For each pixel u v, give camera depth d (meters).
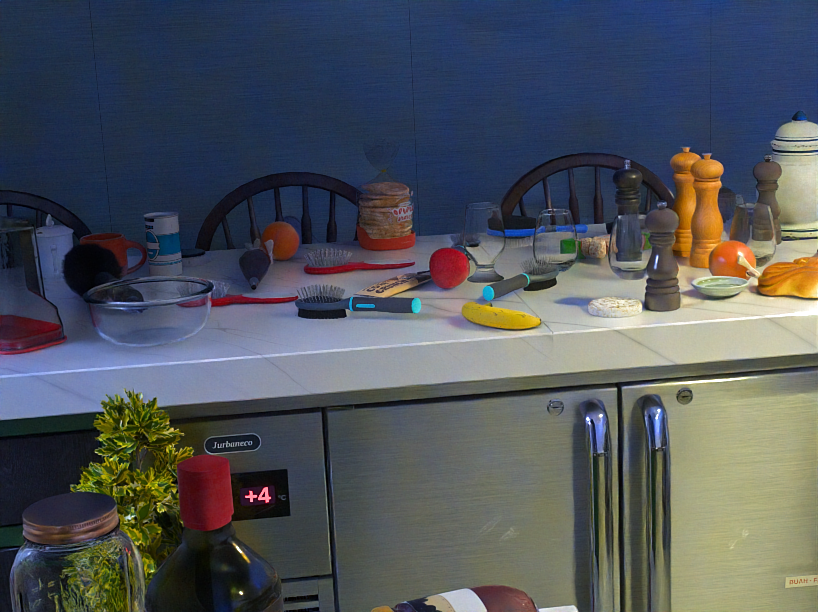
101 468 1.989
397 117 4.142
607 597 2.255
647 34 4.182
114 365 2.108
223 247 4.163
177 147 4.080
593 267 2.642
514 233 2.828
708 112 4.261
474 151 4.195
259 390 2.136
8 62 3.966
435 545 2.263
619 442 2.283
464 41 4.117
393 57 4.101
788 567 2.354
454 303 2.404
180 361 2.112
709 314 2.242
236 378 2.127
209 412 2.171
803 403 2.290
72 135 4.034
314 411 2.193
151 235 2.719
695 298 2.355
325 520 2.231
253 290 2.585
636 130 4.244
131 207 4.102
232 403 2.172
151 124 4.055
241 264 2.701
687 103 4.246
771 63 4.251
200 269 2.805
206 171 4.106
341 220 4.190
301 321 2.328
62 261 2.737
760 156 4.313
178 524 1.942
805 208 2.780
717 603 2.352
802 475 2.319
